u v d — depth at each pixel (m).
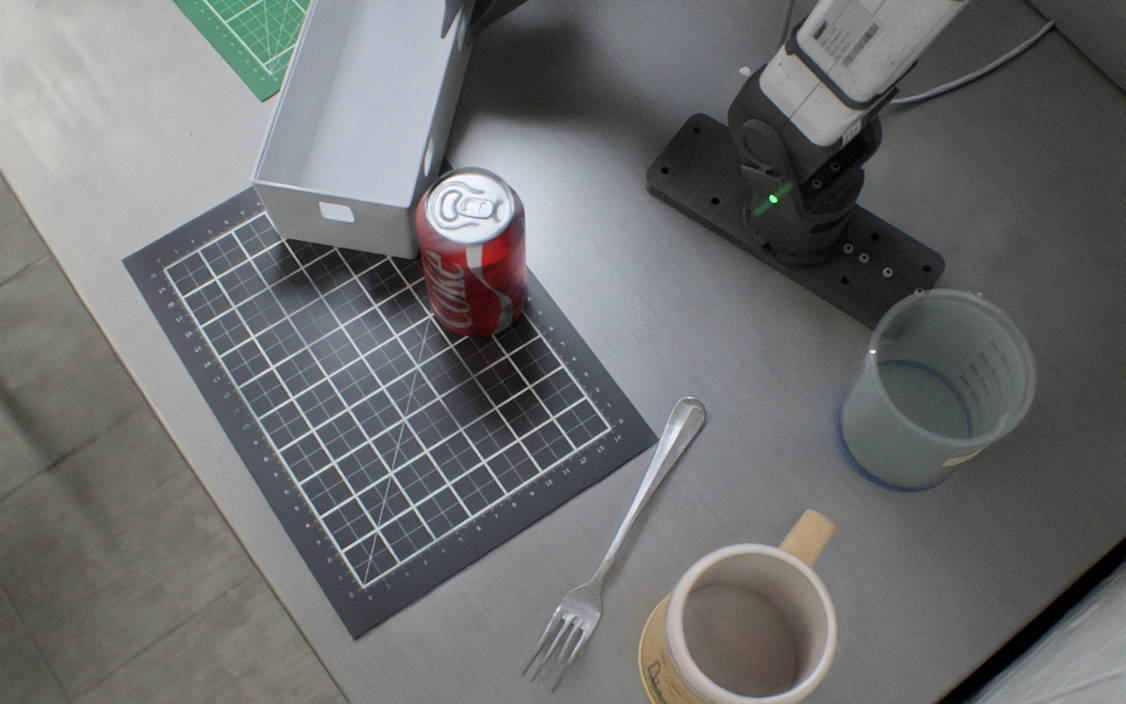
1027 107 0.848
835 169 0.731
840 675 0.697
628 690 0.693
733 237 0.795
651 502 0.736
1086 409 0.761
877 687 0.694
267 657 1.562
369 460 0.741
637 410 0.755
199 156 0.824
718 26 0.870
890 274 0.781
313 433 0.747
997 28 0.874
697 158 0.815
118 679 1.547
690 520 0.732
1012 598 0.715
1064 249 0.805
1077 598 0.751
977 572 0.721
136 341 0.772
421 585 0.712
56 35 0.863
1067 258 0.802
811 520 0.635
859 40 0.588
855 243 0.792
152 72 0.851
